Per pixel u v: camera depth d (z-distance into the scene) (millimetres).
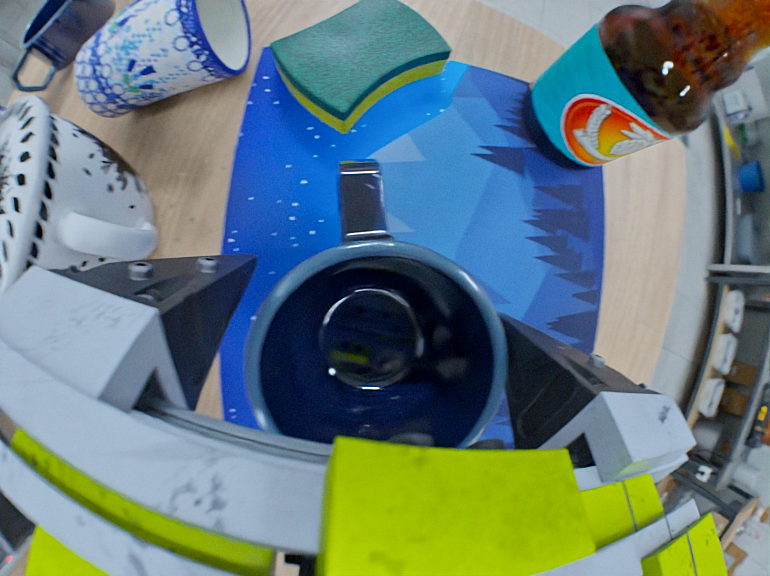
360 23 130
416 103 164
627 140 110
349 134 162
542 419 78
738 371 1001
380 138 164
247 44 146
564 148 149
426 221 170
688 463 961
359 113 155
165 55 93
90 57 77
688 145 1166
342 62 132
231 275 82
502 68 169
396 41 133
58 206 64
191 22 82
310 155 161
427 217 170
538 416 80
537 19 1009
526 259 178
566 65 110
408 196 168
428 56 137
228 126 156
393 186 167
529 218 176
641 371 201
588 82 100
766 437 524
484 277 176
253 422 169
